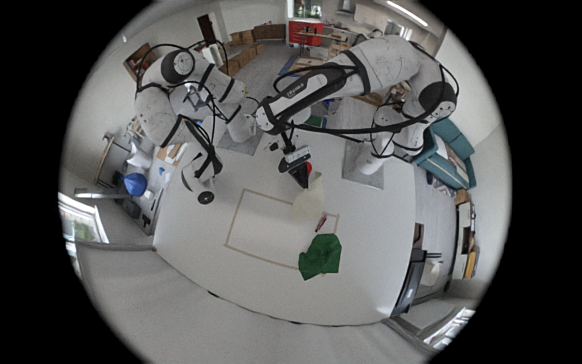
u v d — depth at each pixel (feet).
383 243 1.931
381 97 6.749
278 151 2.530
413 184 2.243
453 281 2.383
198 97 6.762
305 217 2.138
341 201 2.205
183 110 6.965
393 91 7.347
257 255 1.975
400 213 2.075
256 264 1.928
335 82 0.588
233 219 2.160
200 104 6.572
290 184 2.323
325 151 2.507
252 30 9.587
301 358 0.725
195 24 5.191
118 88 2.761
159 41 3.437
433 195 4.636
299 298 1.726
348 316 1.532
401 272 1.700
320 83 0.650
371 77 0.535
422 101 0.474
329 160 2.446
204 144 1.291
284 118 0.932
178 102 7.452
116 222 3.042
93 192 1.964
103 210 2.586
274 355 0.741
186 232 2.086
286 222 2.130
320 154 2.489
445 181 4.833
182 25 4.007
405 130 1.158
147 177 5.448
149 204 4.936
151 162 5.718
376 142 1.707
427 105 0.446
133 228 4.005
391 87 6.223
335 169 2.387
